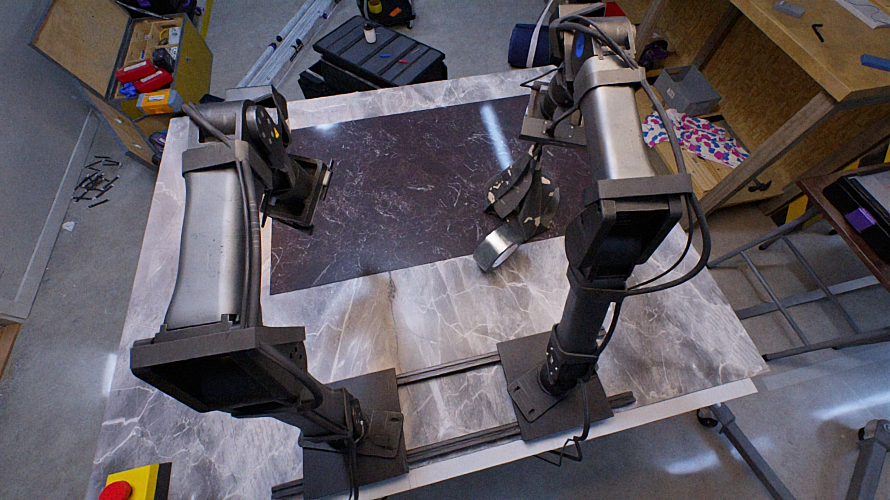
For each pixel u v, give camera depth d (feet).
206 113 1.093
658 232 1.218
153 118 5.964
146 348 0.838
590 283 1.428
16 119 5.421
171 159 3.198
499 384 2.317
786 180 5.699
